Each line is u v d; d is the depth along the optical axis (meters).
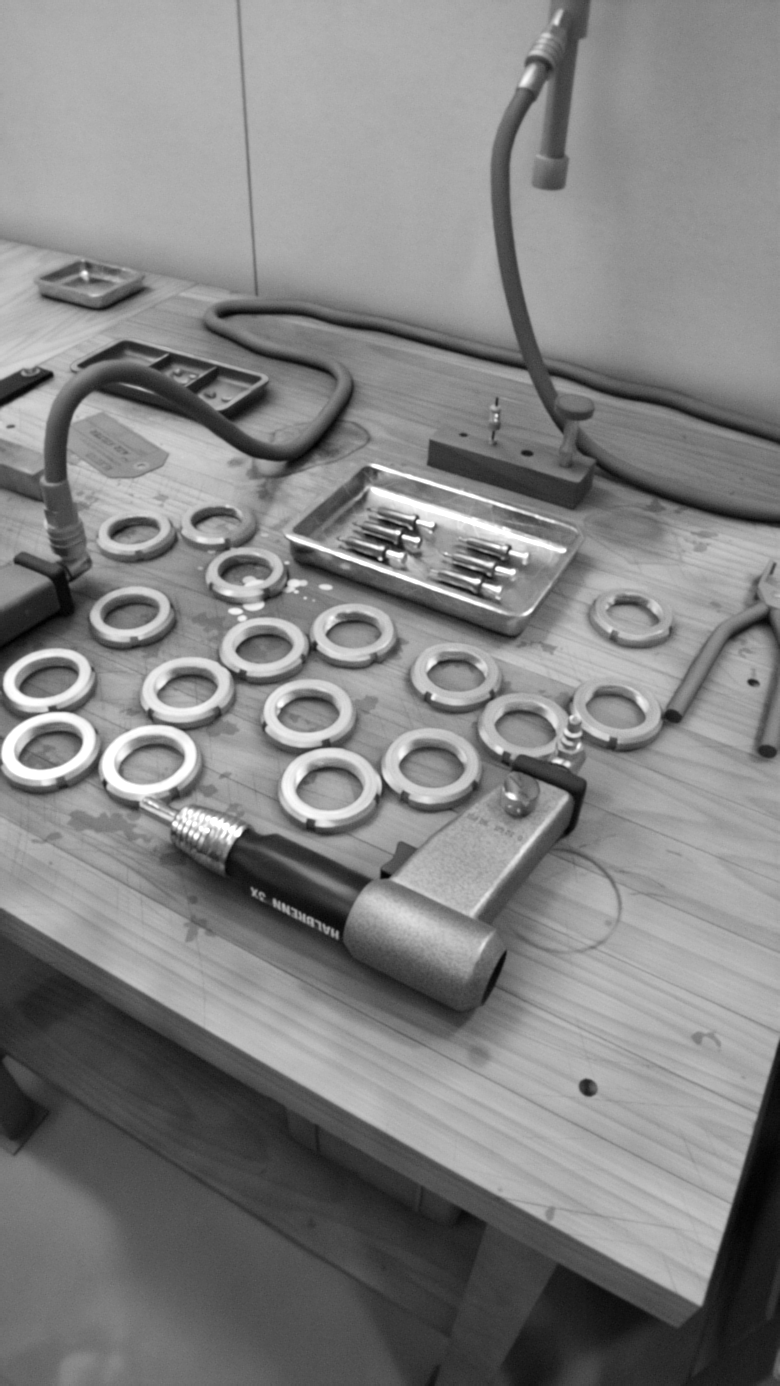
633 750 0.572
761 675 0.625
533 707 0.590
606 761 0.565
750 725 0.591
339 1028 0.437
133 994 0.457
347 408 0.883
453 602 0.648
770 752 0.566
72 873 0.496
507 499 0.775
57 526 0.628
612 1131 0.405
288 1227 0.985
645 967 0.465
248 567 0.697
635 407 0.903
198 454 0.815
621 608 0.673
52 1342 1.077
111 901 0.484
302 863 0.459
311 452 0.822
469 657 0.623
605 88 0.776
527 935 0.476
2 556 0.699
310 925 0.459
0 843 0.508
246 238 1.041
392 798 0.540
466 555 0.692
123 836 0.515
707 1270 0.365
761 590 0.670
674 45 0.731
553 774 0.504
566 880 0.502
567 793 0.501
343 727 0.567
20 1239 1.158
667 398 0.898
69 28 0.983
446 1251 0.972
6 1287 1.117
